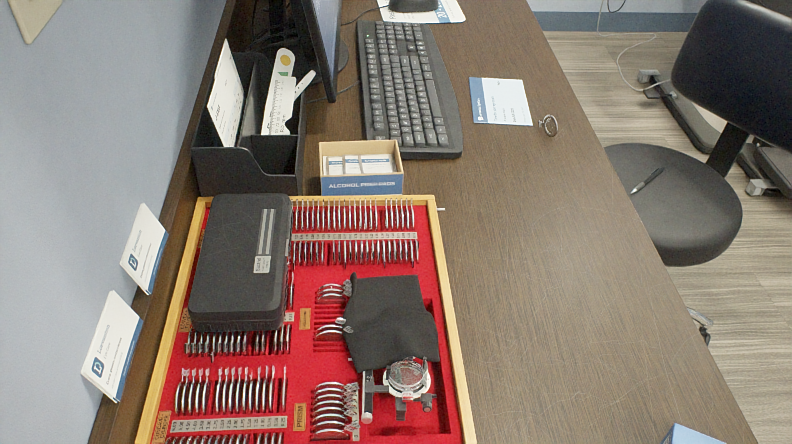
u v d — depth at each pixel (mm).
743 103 1336
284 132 937
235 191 822
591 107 2527
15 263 414
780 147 1313
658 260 830
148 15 701
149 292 632
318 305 710
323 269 751
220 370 621
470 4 1400
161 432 589
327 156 899
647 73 2652
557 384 682
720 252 1293
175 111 804
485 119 1057
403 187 918
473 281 788
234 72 913
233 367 622
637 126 2439
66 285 487
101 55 564
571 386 681
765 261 1919
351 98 1091
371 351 649
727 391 686
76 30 513
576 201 912
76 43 512
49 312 460
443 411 645
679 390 684
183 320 686
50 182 464
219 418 603
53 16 473
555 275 802
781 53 1248
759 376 1609
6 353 402
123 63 619
